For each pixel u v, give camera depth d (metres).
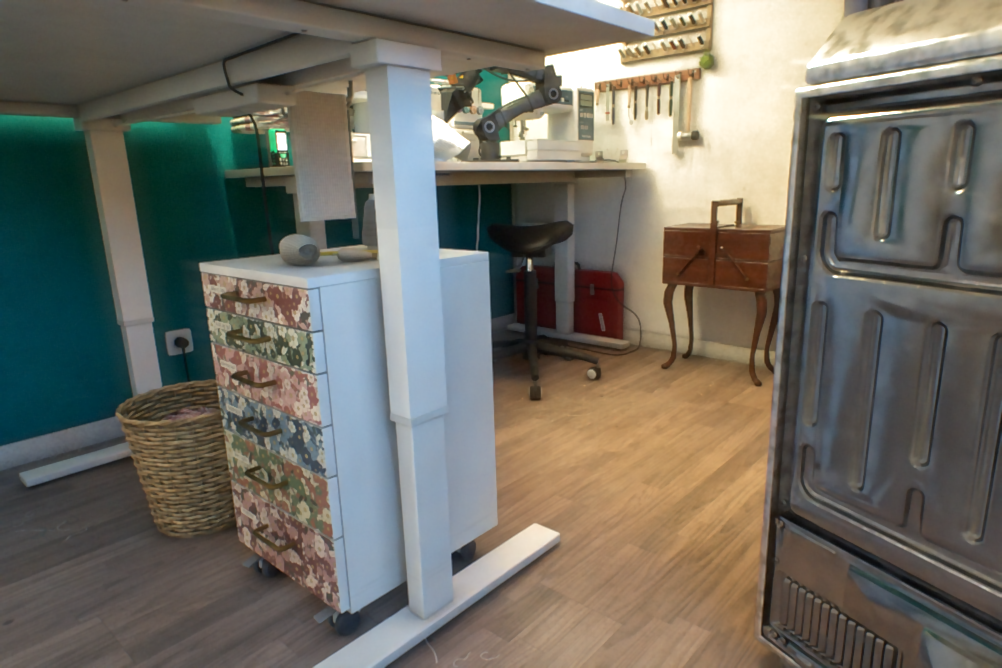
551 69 2.143
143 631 1.143
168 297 2.113
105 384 2.006
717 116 2.549
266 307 1.026
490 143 2.117
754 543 1.364
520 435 1.976
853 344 0.814
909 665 0.798
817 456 0.885
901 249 0.743
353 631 1.124
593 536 1.407
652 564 1.300
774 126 2.416
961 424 0.709
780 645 0.987
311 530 1.075
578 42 1.076
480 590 1.189
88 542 1.438
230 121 2.127
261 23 0.775
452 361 1.178
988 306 0.669
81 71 1.214
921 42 0.689
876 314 0.789
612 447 1.870
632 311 2.913
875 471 0.810
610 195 2.943
